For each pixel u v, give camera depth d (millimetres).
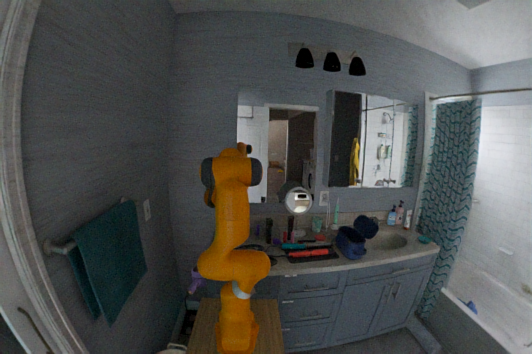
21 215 296
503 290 991
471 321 857
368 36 1361
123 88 779
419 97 1483
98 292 483
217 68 1335
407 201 1644
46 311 310
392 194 1615
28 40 241
